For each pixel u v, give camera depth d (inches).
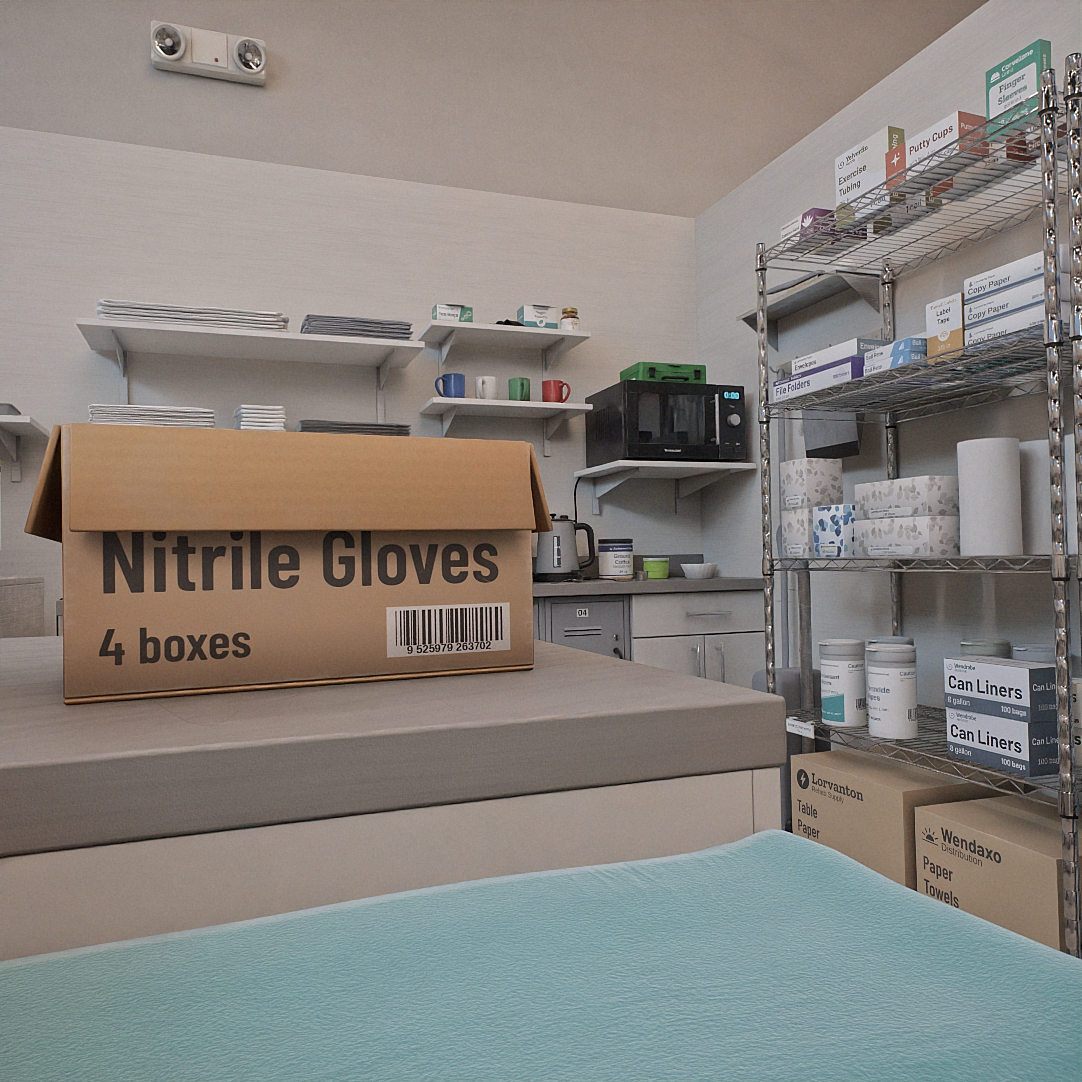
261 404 118.38
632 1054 8.91
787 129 148.31
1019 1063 8.56
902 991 10.10
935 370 71.29
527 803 17.14
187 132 116.12
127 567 20.40
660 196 139.80
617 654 115.64
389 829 16.22
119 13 113.74
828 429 105.21
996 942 10.81
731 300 131.91
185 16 116.43
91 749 14.97
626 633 116.16
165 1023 9.67
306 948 11.27
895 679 78.60
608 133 136.97
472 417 128.35
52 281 110.31
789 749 97.29
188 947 11.36
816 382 86.34
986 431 88.49
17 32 109.77
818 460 89.47
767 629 93.42
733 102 144.83
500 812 16.95
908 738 78.56
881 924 11.76
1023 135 68.54
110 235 112.67
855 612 106.92
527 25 132.82
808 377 87.51
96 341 107.07
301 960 10.97
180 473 20.51
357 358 118.13
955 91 91.89
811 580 114.78
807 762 89.66
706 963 10.89
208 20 117.38
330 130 122.44
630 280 137.64
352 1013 9.85
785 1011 9.71
